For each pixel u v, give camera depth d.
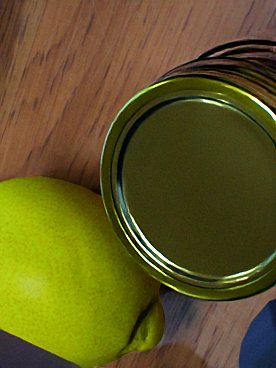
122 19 0.399
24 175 0.446
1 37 0.431
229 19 0.376
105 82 0.411
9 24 0.427
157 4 0.389
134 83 0.404
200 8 0.381
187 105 0.287
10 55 0.432
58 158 0.434
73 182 0.434
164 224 0.303
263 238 0.287
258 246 0.288
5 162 0.450
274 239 0.285
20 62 0.430
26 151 0.442
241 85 0.276
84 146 0.425
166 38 0.391
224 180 0.288
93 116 0.419
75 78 0.418
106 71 0.409
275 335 0.102
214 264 0.298
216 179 0.289
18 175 0.448
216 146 0.286
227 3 0.375
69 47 0.415
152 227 0.305
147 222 0.306
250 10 0.371
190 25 0.385
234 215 0.290
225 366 0.420
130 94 0.407
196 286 0.302
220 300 0.298
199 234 0.297
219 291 0.297
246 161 0.283
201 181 0.292
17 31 0.426
